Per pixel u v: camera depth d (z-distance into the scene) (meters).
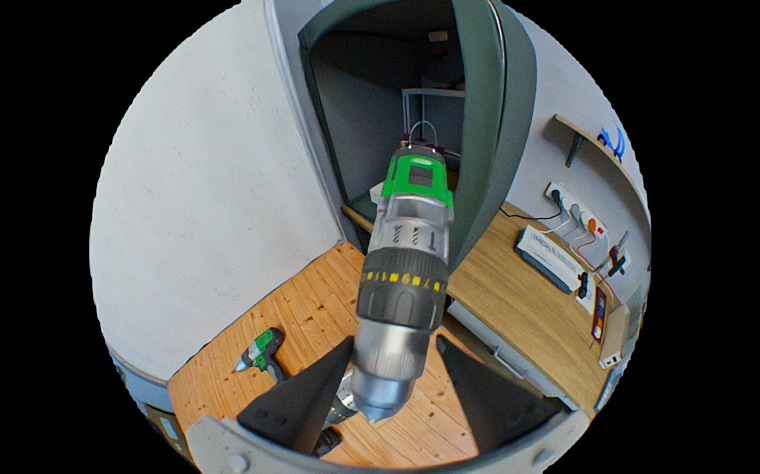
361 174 0.673
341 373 0.068
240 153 0.258
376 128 0.572
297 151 0.343
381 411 0.062
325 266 0.568
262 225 0.386
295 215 0.443
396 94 0.511
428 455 0.186
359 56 0.328
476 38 0.061
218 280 0.364
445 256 0.095
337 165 0.530
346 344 0.085
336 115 0.447
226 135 0.213
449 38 0.180
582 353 0.177
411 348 0.072
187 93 0.089
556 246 0.358
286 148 0.319
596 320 0.200
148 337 0.183
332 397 0.053
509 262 0.441
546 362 0.231
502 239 0.499
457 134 0.590
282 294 0.519
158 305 0.220
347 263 0.563
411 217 0.090
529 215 0.549
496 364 0.669
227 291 0.402
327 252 0.606
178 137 0.134
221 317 0.420
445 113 0.557
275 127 0.271
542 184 0.434
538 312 0.322
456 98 0.468
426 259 0.083
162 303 0.232
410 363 0.069
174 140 0.131
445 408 0.262
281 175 0.349
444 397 0.280
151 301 0.197
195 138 0.165
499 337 0.344
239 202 0.312
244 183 0.300
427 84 0.503
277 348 0.381
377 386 0.066
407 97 0.453
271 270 0.486
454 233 0.324
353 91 0.417
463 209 0.271
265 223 0.390
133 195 0.094
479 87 0.117
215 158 0.221
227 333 0.438
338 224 0.549
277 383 0.297
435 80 0.326
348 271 0.542
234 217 0.321
